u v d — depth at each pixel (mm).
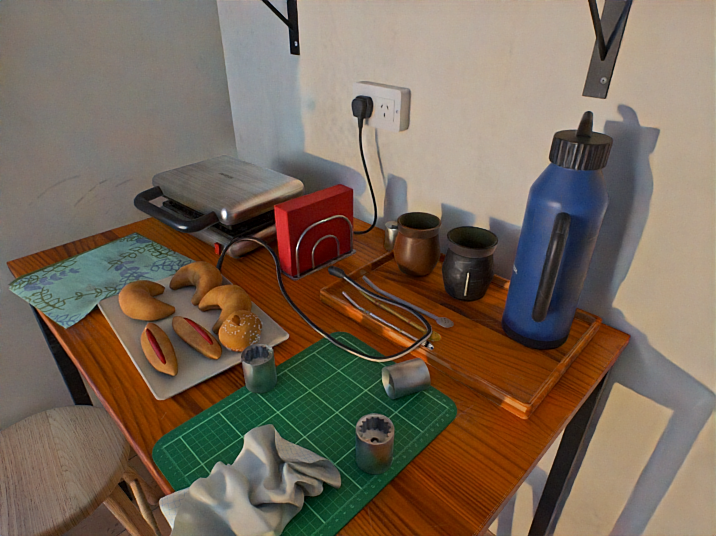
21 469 835
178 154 1180
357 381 600
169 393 579
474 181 784
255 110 1160
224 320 668
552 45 619
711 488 690
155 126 1114
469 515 451
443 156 810
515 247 775
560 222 525
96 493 793
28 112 928
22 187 968
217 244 846
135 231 971
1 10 844
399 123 820
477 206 799
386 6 779
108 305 736
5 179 942
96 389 592
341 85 920
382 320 695
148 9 1011
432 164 833
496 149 734
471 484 479
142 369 607
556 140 535
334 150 1006
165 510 412
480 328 687
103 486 804
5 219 968
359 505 457
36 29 889
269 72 1065
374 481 479
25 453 864
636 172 605
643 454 750
